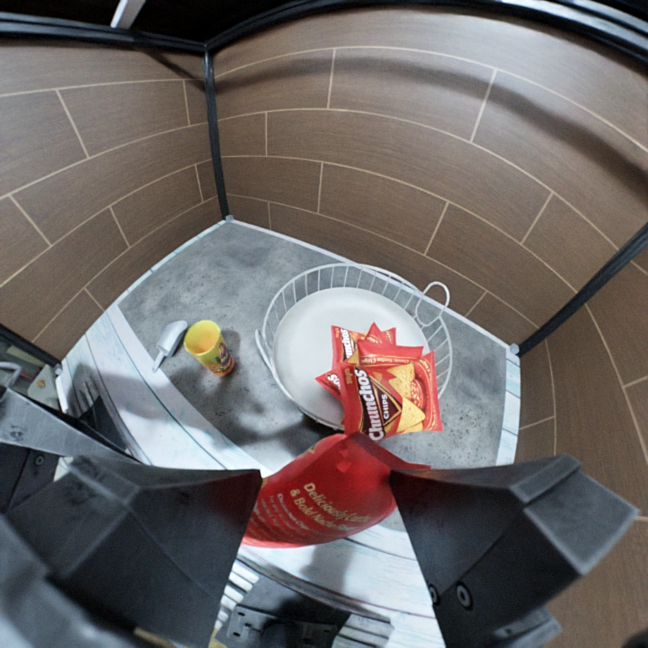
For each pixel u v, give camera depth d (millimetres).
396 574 205
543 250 326
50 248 218
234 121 460
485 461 356
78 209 253
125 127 235
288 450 366
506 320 535
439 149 327
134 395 365
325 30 164
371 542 258
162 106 278
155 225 562
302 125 420
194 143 484
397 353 339
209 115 434
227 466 328
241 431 375
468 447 382
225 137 527
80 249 315
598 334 222
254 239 772
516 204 306
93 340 418
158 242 616
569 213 220
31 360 649
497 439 389
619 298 171
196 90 319
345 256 736
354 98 307
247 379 445
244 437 369
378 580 199
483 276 498
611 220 148
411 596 166
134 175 367
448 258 531
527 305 452
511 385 491
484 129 229
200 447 339
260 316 551
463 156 307
